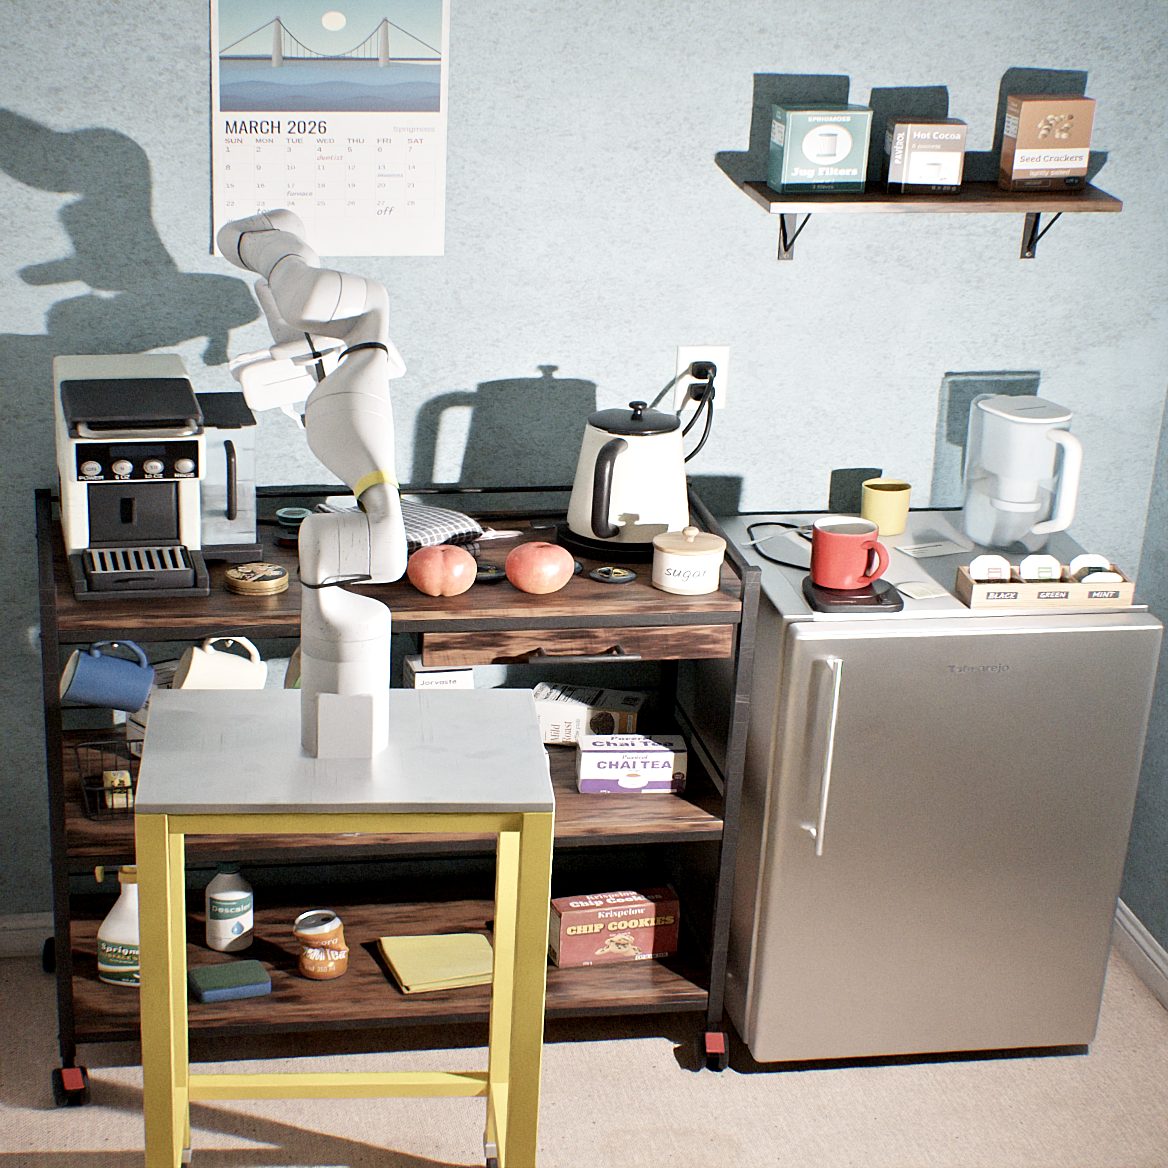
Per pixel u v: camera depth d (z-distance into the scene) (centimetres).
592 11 363.9
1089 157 385.2
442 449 389.9
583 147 372.5
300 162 366.5
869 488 389.0
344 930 401.5
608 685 412.3
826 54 371.9
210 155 364.6
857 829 369.6
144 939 301.3
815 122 366.6
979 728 365.2
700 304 386.0
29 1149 364.8
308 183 368.0
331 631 299.1
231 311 375.2
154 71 358.2
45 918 414.6
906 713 362.2
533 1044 311.8
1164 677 409.8
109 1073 384.1
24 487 382.3
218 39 357.3
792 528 393.5
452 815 297.1
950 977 383.8
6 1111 373.7
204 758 305.1
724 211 380.1
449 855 421.8
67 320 372.0
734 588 363.5
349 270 375.2
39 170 361.8
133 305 372.5
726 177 377.8
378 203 370.8
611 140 372.7
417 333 381.1
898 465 402.9
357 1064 388.7
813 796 365.9
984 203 369.9
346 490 385.6
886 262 387.6
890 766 365.7
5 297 369.1
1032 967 385.3
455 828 297.9
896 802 368.6
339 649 300.0
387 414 309.4
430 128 367.3
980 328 394.8
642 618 357.2
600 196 376.1
